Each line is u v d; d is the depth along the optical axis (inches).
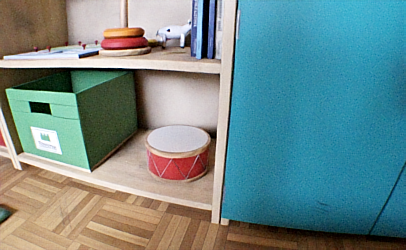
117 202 22.56
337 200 16.31
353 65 12.31
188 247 18.29
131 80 28.82
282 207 17.62
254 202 17.96
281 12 12.09
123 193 23.92
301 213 17.49
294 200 17.11
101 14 27.69
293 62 13.14
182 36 24.05
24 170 25.58
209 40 16.96
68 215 20.01
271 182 16.87
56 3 26.42
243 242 18.99
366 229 16.88
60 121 21.04
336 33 11.83
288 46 12.82
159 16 26.48
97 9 27.49
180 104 30.81
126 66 17.21
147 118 32.79
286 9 11.95
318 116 14.12
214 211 20.29
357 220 16.69
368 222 16.55
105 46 18.39
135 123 31.60
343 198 16.13
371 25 11.10
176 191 21.47
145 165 25.07
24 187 22.70
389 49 11.35
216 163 18.13
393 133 13.28
